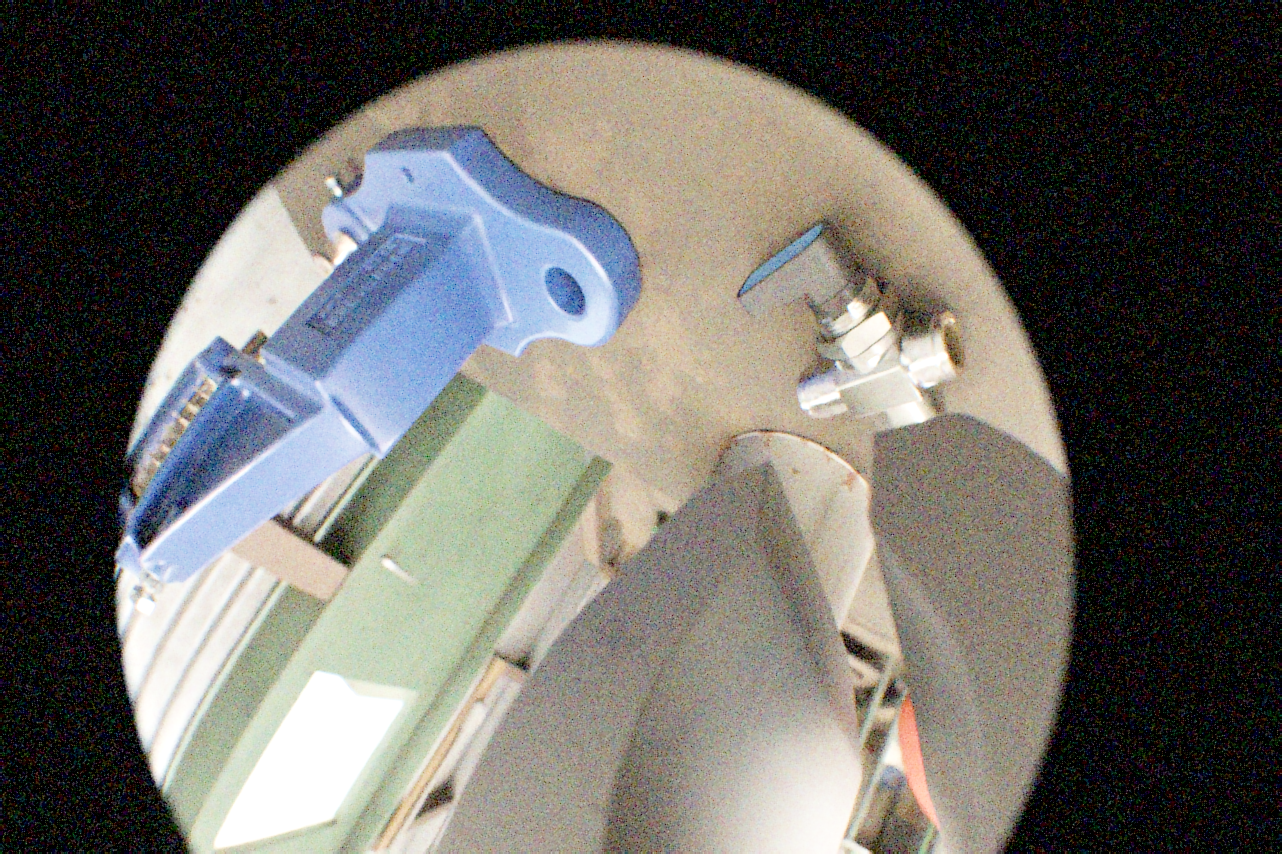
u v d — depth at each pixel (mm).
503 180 157
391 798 1485
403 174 166
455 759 2336
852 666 2090
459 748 2286
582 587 2687
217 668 661
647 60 102
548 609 2567
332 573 693
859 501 186
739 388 192
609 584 66
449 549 1156
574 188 156
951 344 113
